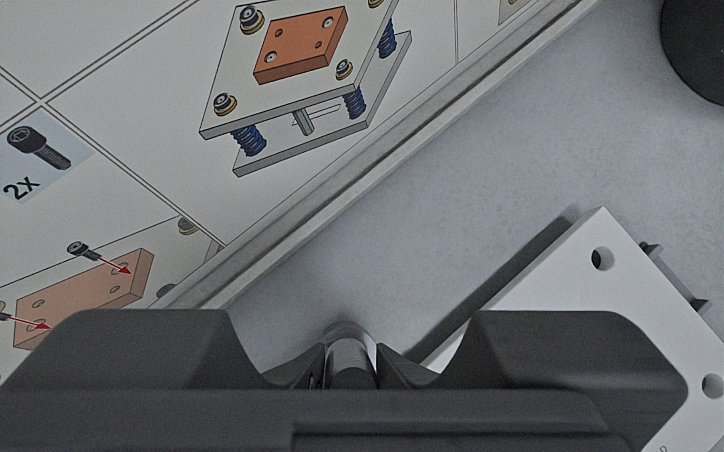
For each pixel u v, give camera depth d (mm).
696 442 176
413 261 195
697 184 211
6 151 98
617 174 209
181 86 114
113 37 97
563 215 204
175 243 151
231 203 155
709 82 208
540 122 209
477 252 198
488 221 200
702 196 211
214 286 175
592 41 217
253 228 173
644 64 218
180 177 133
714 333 183
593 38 217
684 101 217
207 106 123
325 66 141
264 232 179
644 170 210
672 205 209
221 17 109
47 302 133
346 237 194
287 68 132
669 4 215
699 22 197
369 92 163
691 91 218
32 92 94
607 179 208
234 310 186
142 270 149
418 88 181
